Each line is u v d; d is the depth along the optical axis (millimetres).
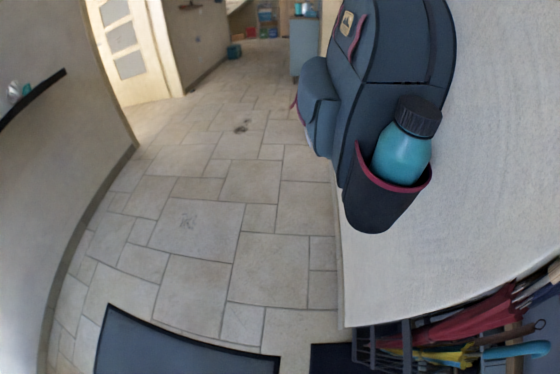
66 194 791
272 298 742
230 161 1303
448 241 197
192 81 2300
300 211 1027
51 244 636
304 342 615
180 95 2135
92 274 742
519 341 120
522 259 77
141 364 487
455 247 181
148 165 1326
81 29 603
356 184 253
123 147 1323
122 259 829
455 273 170
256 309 711
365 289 473
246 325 666
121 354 493
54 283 588
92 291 677
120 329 576
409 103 157
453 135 195
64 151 758
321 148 319
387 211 233
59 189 734
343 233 803
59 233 713
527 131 79
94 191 1042
